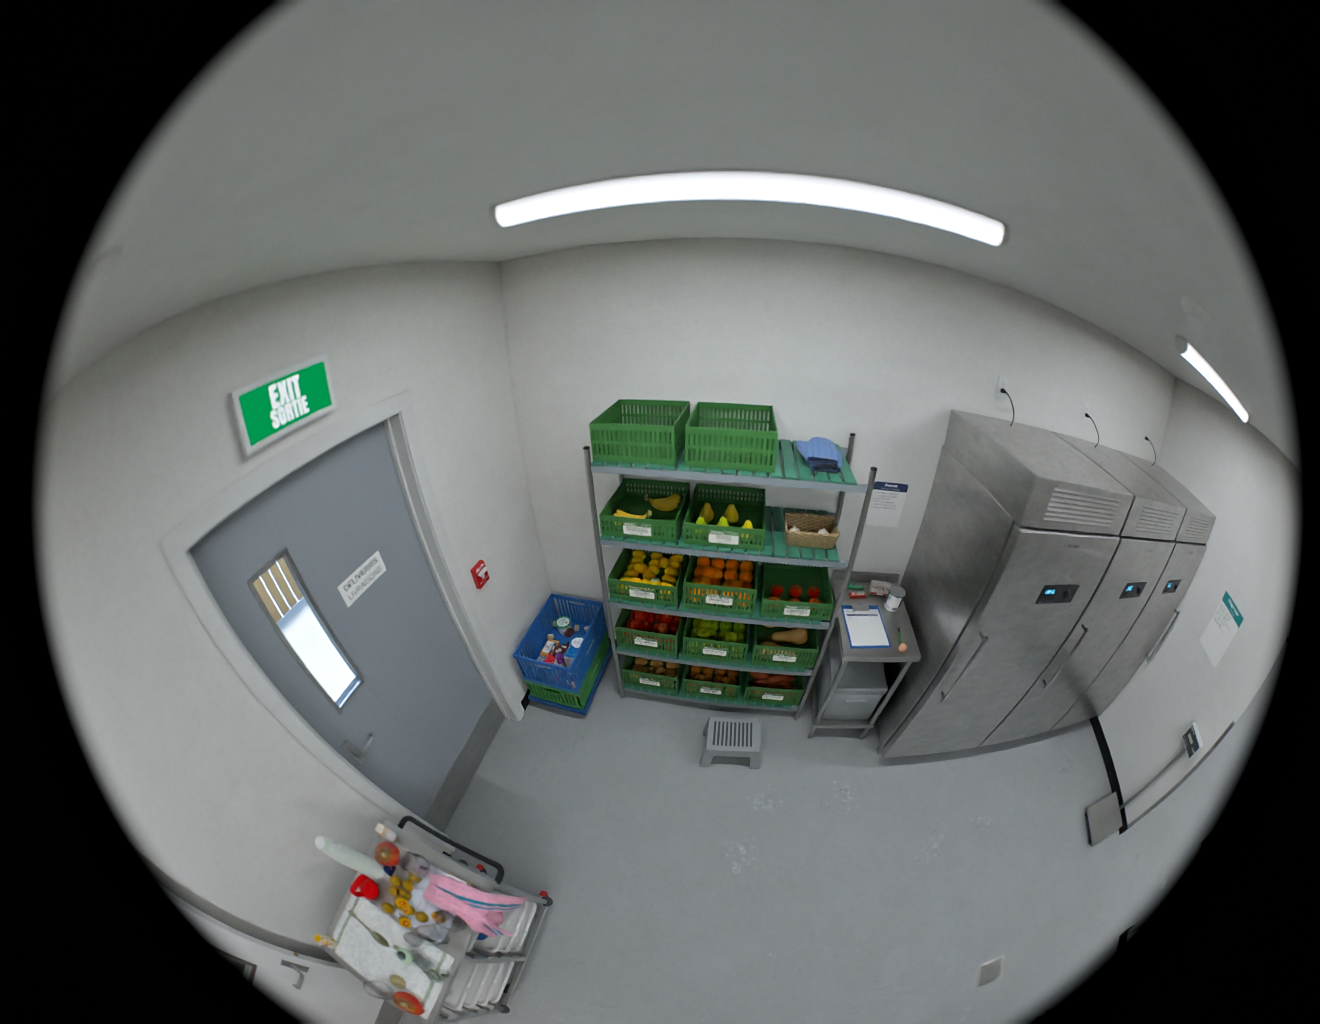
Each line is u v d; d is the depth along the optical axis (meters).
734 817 1.736
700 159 0.563
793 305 1.601
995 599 1.161
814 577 2.152
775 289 1.584
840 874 1.304
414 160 0.358
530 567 2.482
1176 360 0.559
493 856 1.430
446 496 1.650
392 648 1.403
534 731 2.253
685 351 1.814
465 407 1.715
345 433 1.040
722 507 2.074
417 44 0.106
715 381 1.856
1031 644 1.218
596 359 1.919
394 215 0.576
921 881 1.100
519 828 1.625
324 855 0.616
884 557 2.104
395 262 1.064
